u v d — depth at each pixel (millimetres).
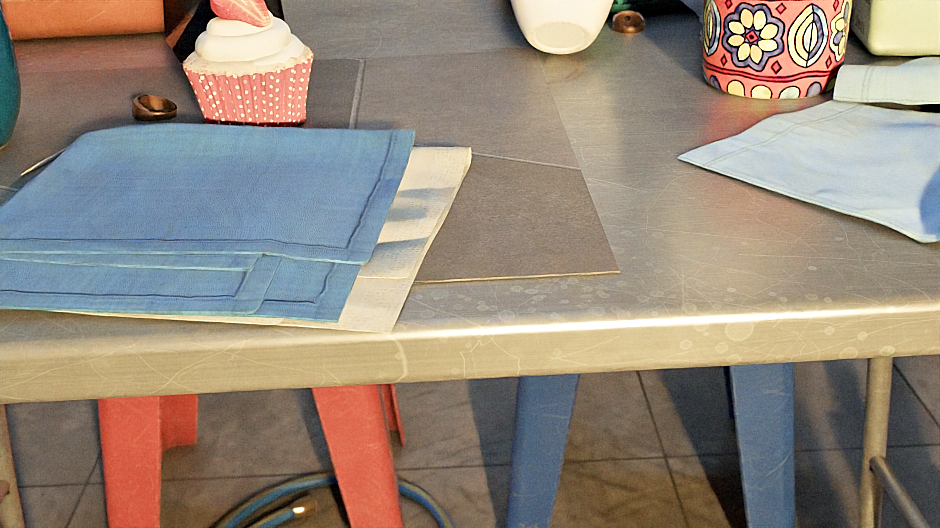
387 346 400
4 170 556
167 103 635
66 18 791
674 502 1435
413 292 422
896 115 582
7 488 1070
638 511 1421
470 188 513
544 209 487
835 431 1566
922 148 529
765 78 616
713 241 454
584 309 405
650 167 534
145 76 706
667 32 770
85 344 397
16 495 1088
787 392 1208
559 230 466
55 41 806
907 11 675
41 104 658
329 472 1493
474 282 428
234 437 1604
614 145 564
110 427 1191
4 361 396
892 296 406
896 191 489
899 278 418
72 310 409
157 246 444
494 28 796
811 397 1646
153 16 797
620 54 723
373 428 1218
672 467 1503
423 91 655
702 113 607
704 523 1395
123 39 805
